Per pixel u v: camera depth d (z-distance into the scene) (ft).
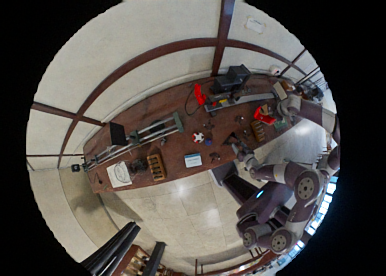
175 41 0.783
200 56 1.240
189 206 4.619
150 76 1.493
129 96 1.814
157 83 1.801
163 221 4.759
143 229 4.920
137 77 1.363
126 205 5.101
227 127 1.828
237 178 3.074
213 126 1.863
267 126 1.693
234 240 4.036
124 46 0.542
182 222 4.622
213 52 1.127
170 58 1.171
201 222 4.489
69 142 1.578
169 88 2.000
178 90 1.972
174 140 1.944
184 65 1.453
